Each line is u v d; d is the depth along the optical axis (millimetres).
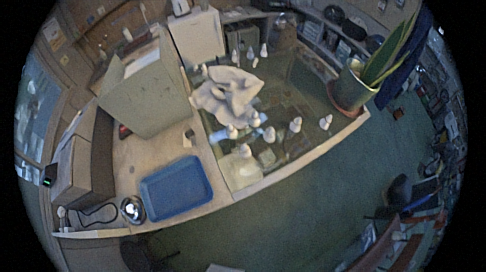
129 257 504
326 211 980
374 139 1208
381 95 925
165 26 985
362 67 286
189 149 337
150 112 286
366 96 264
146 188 291
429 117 1232
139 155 336
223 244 934
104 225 238
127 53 855
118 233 196
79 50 576
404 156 1043
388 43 124
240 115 365
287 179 1137
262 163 744
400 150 1091
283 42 419
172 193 287
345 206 969
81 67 670
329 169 1136
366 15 617
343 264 614
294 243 896
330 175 1112
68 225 145
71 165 153
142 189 283
